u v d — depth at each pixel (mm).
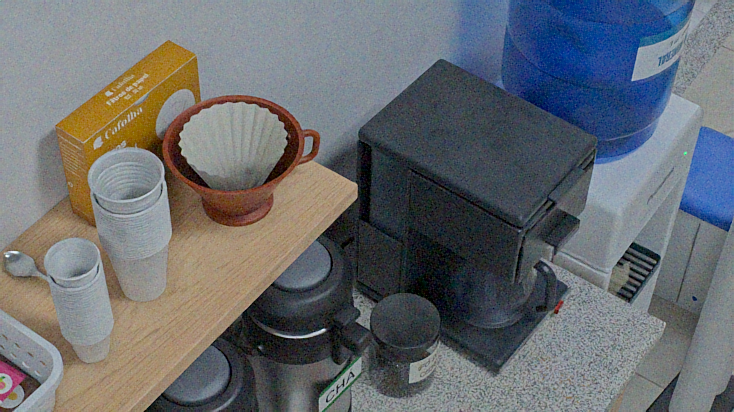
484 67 2211
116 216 1153
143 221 1164
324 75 1731
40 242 1310
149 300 1262
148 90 1287
